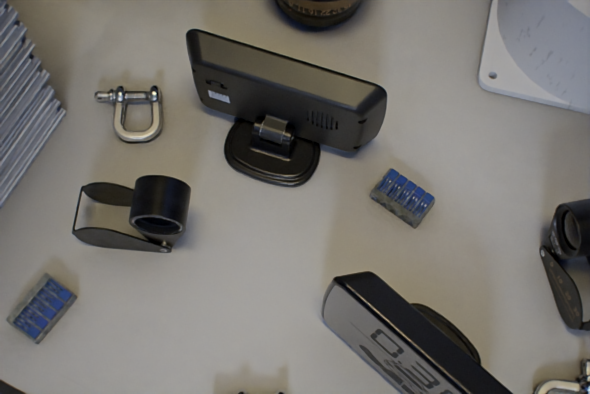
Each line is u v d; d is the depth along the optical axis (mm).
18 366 391
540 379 398
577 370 400
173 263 413
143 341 398
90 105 447
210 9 474
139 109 447
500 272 418
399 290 412
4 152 399
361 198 431
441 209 431
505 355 402
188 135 442
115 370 392
